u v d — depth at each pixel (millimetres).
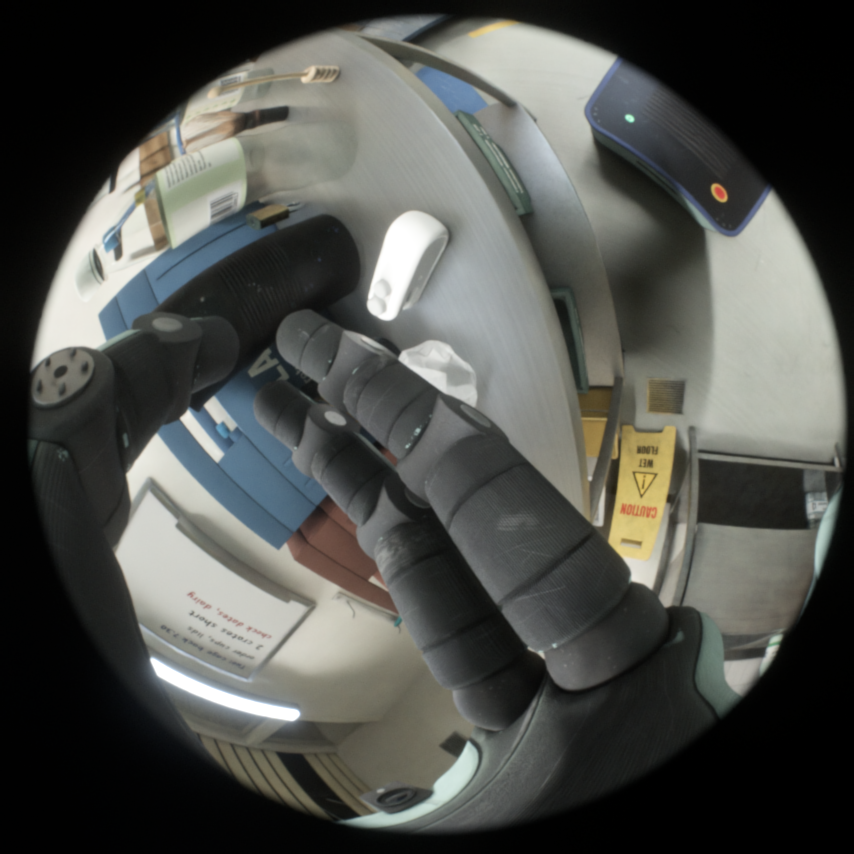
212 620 364
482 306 179
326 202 167
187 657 248
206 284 110
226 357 61
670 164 155
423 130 86
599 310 634
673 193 247
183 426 183
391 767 416
